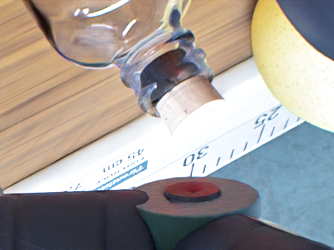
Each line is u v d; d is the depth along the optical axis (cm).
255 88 50.8
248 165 62.9
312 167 62.7
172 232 8.4
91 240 8.5
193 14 41.9
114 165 49.8
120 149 48.5
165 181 9.3
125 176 52.2
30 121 42.8
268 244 7.7
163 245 8.5
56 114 43.6
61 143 46.9
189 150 54.2
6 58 36.7
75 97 43.1
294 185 62.3
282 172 62.6
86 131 47.2
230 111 52.0
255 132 57.6
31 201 8.8
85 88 42.8
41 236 8.5
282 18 40.9
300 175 62.5
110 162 49.0
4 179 47.1
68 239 8.5
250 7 44.4
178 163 55.1
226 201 8.6
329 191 62.1
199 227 8.3
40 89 40.5
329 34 30.5
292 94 42.1
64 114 44.1
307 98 41.6
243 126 55.4
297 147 63.2
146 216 8.5
